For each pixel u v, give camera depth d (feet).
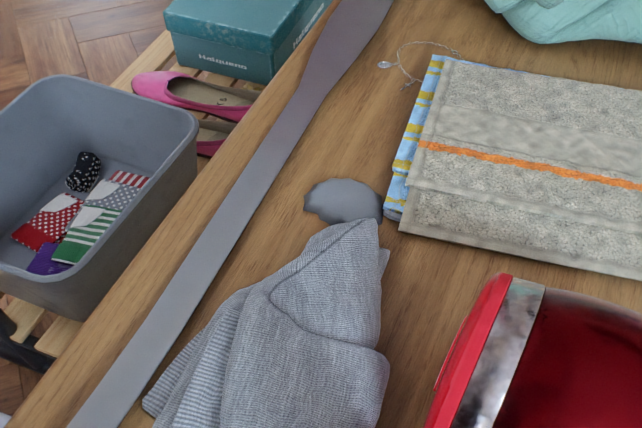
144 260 1.419
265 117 1.699
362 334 1.187
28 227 2.963
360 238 1.328
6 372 3.160
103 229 2.878
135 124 2.983
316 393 1.077
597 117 1.602
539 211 1.425
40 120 2.974
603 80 1.800
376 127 1.679
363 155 1.618
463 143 1.543
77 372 1.257
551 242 1.412
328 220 1.481
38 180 3.079
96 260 2.392
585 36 1.815
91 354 1.281
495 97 1.644
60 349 2.645
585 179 1.476
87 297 2.504
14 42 4.738
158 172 2.562
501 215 1.443
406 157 1.547
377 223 1.480
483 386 0.896
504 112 1.610
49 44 4.727
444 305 1.355
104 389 1.205
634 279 1.384
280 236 1.462
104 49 4.696
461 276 1.400
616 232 1.411
